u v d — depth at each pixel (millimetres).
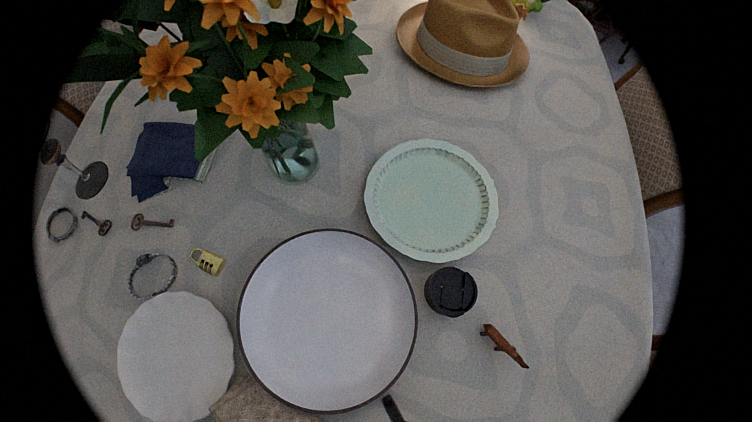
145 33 602
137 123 514
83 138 503
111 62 166
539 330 385
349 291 395
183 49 161
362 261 409
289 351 370
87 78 154
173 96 222
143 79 161
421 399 359
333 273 404
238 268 419
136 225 436
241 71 223
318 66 231
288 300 392
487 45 483
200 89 208
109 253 427
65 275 413
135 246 431
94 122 516
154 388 349
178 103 205
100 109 525
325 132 498
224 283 411
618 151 476
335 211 448
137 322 374
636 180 456
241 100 178
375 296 393
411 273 415
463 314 363
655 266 1174
